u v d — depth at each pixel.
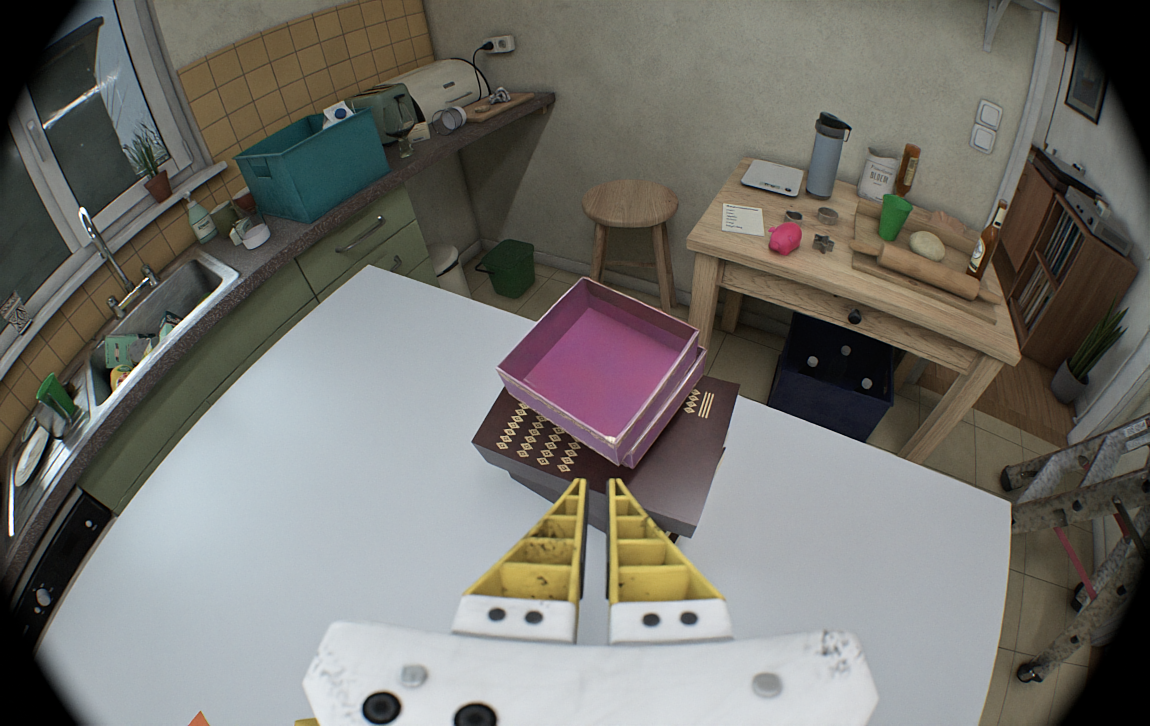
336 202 0.976
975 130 0.766
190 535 0.489
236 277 0.809
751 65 1.068
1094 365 1.040
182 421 0.768
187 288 0.985
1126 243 0.752
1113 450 0.568
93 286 0.774
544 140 1.693
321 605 0.428
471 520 0.501
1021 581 0.831
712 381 0.397
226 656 0.367
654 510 0.342
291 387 0.687
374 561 0.469
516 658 0.073
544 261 2.220
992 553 0.352
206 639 0.379
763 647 0.071
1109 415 0.826
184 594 0.421
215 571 0.451
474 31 1.430
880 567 0.389
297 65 1.112
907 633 0.327
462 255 2.286
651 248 1.819
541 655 0.074
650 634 0.086
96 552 0.448
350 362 0.712
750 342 1.733
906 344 0.836
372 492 0.536
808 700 0.056
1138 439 0.477
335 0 1.089
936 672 0.284
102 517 0.569
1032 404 1.273
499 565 0.111
